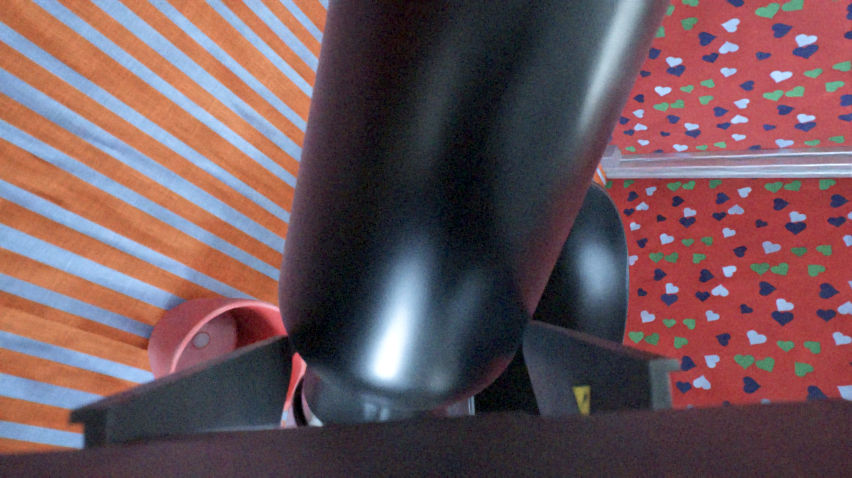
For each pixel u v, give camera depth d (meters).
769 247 0.798
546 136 0.084
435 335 0.098
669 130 0.901
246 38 0.414
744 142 0.853
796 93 0.720
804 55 0.660
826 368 0.676
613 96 0.088
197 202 0.394
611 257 0.564
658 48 0.744
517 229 0.091
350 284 0.096
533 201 0.090
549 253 0.103
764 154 0.843
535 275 0.103
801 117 0.756
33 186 0.314
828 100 0.709
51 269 0.325
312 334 0.105
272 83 0.436
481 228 0.089
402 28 0.078
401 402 0.108
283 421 0.475
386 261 0.092
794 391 0.684
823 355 0.685
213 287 0.410
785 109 0.754
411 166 0.084
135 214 0.361
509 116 0.080
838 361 0.672
